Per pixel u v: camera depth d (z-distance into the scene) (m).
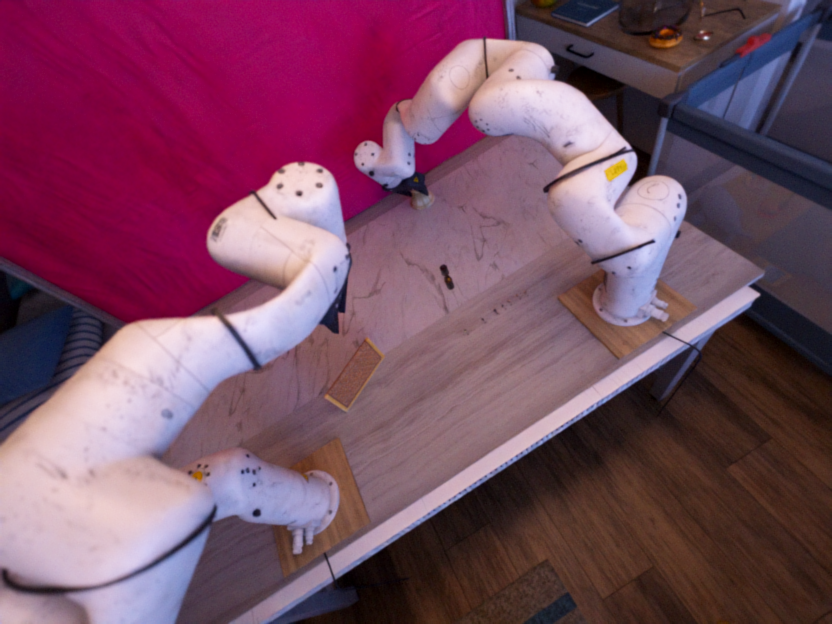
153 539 0.233
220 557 0.801
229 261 0.378
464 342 0.902
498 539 1.355
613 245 0.554
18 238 0.884
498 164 1.194
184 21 0.762
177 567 0.253
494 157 1.217
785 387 1.348
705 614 1.113
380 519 0.751
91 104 0.784
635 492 1.313
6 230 0.863
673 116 1.180
